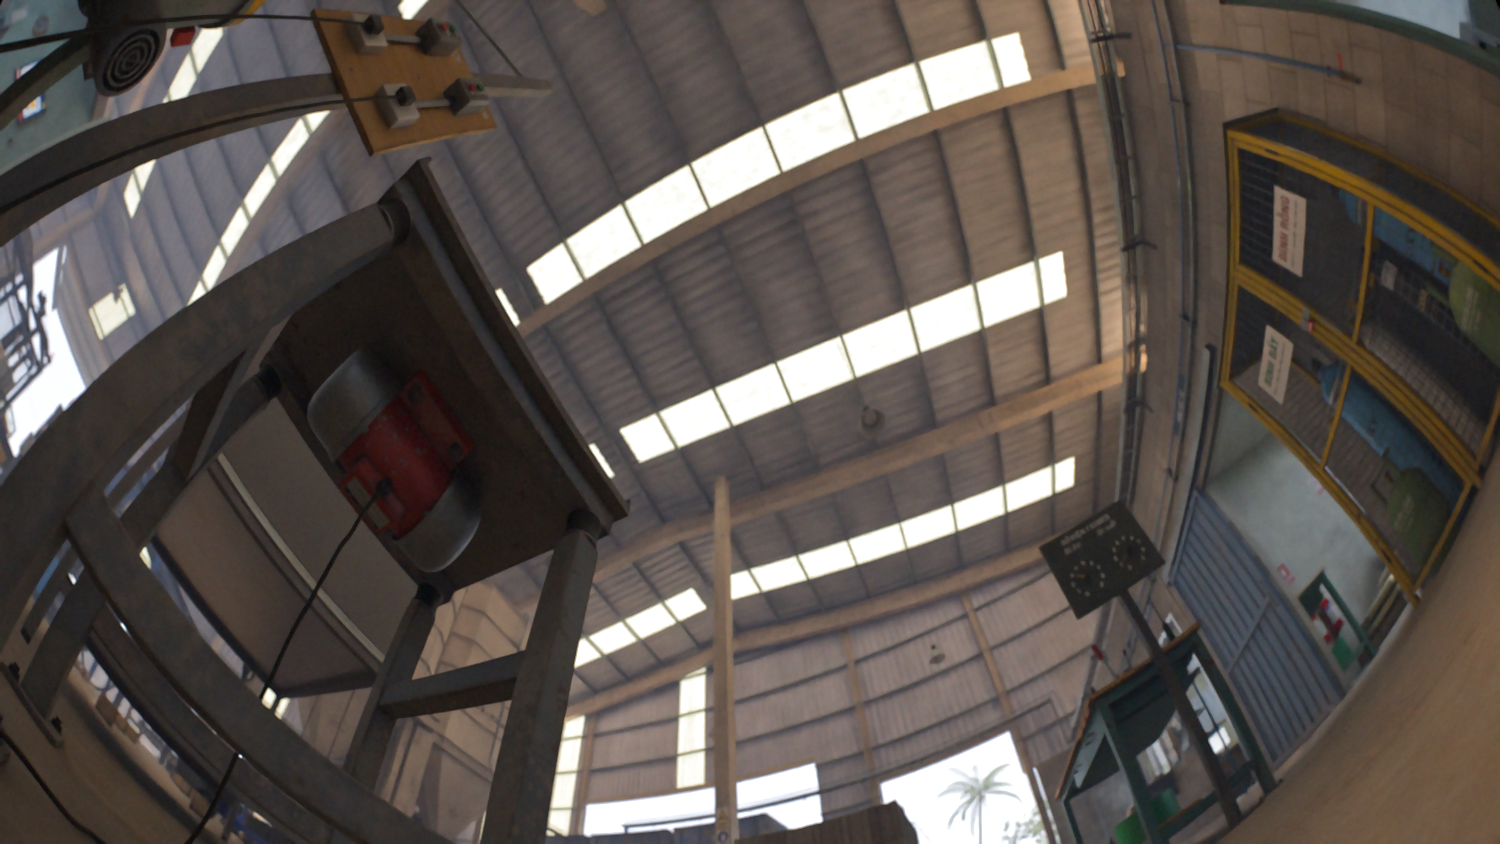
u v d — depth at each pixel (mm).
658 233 8634
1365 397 969
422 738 6740
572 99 7197
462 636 9202
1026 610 11168
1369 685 510
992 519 11776
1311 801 241
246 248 6942
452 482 661
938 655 9868
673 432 10978
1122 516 1948
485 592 10351
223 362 240
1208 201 2041
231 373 299
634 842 8541
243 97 345
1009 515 11677
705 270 8971
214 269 6893
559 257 8976
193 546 1020
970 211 7959
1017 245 8136
